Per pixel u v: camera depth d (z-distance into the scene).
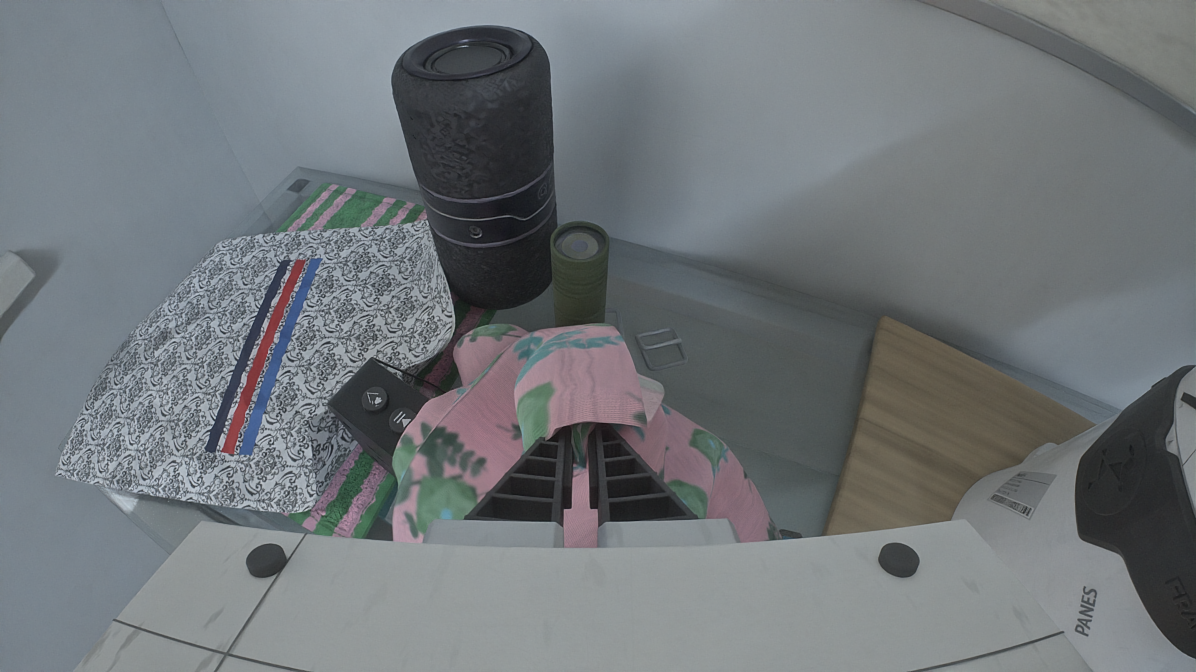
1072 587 0.142
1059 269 0.246
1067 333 0.273
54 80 0.291
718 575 0.065
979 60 0.190
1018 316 0.287
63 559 0.400
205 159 0.476
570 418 0.131
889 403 0.278
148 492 0.267
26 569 0.354
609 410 0.131
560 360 0.157
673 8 0.243
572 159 0.354
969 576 0.057
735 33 0.241
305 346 0.323
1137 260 0.208
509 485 0.114
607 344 0.167
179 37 0.384
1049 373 0.305
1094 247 0.222
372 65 0.347
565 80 0.305
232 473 0.272
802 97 0.253
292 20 0.334
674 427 0.255
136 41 0.349
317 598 0.061
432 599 0.062
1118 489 0.127
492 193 0.249
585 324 0.232
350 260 0.367
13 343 0.322
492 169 0.238
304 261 0.369
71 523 0.408
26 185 0.299
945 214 0.263
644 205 0.362
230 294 0.354
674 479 0.225
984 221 0.253
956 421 0.268
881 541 0.067
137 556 0.504
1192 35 0.110
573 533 0.148
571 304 0.231
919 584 0.058
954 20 0.183
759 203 0.321
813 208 0.305
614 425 0.149
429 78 0.207
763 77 0.254
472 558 0.070
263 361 0.318
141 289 0.448
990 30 0.176
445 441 0.193
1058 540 0.155
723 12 0.234
